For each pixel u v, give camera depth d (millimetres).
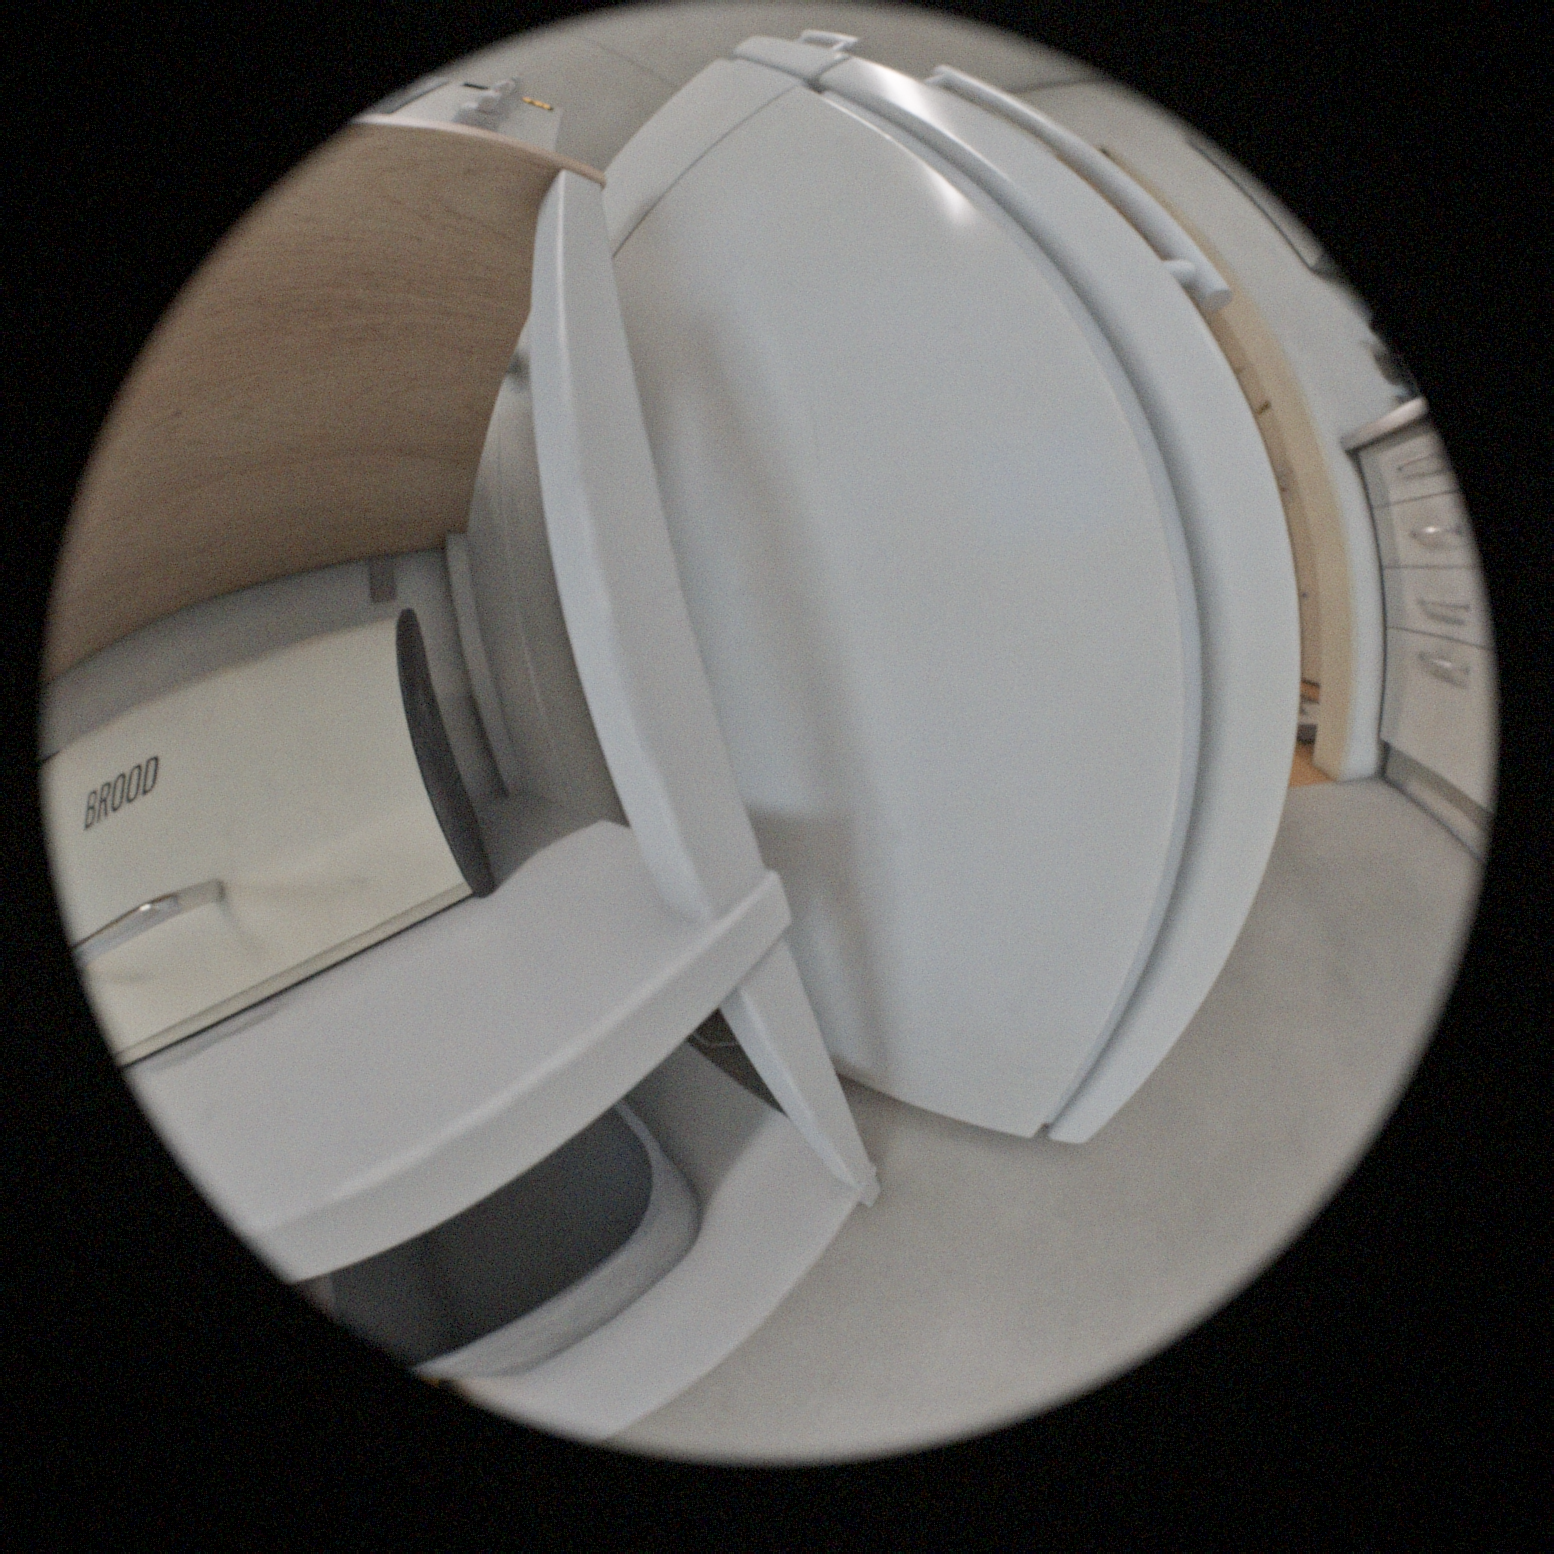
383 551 233
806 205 72
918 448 117
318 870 61
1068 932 130
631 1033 53
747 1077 379
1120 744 102
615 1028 51
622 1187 148
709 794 80
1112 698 100
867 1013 254
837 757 196
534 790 391
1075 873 124
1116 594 89
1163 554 72
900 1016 229
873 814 192
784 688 206
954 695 145
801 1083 96
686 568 227
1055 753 121
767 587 190
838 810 208
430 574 292
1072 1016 132
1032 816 134
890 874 196
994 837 149
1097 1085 119
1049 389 74
